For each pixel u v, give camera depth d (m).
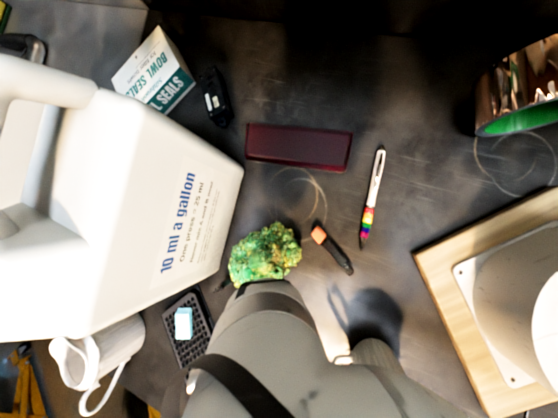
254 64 0.345
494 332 0.210
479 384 0.234
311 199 0.308
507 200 0.252
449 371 0.254
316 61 0.320
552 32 0.234
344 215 0.296
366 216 0.277
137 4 0.406
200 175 0.220
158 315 0.358
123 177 0.144
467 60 0.271
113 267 0.152
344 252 0.292
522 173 0.250
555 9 0.214
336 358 0.235
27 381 1.528
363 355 0.249
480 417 0.244
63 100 0.133
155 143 0.161
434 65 0.280
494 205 0.254
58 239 0.132
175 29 0.390
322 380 0.071
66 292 0.134
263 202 0.326
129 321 0.343
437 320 0.261
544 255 0.187
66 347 0.293
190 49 0.378
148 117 0.150
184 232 0.217
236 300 0.122
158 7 0.398
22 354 1.679
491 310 0.209
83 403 0.282
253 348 0.079
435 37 0.282
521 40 0.251
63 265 0.130
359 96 0.301
